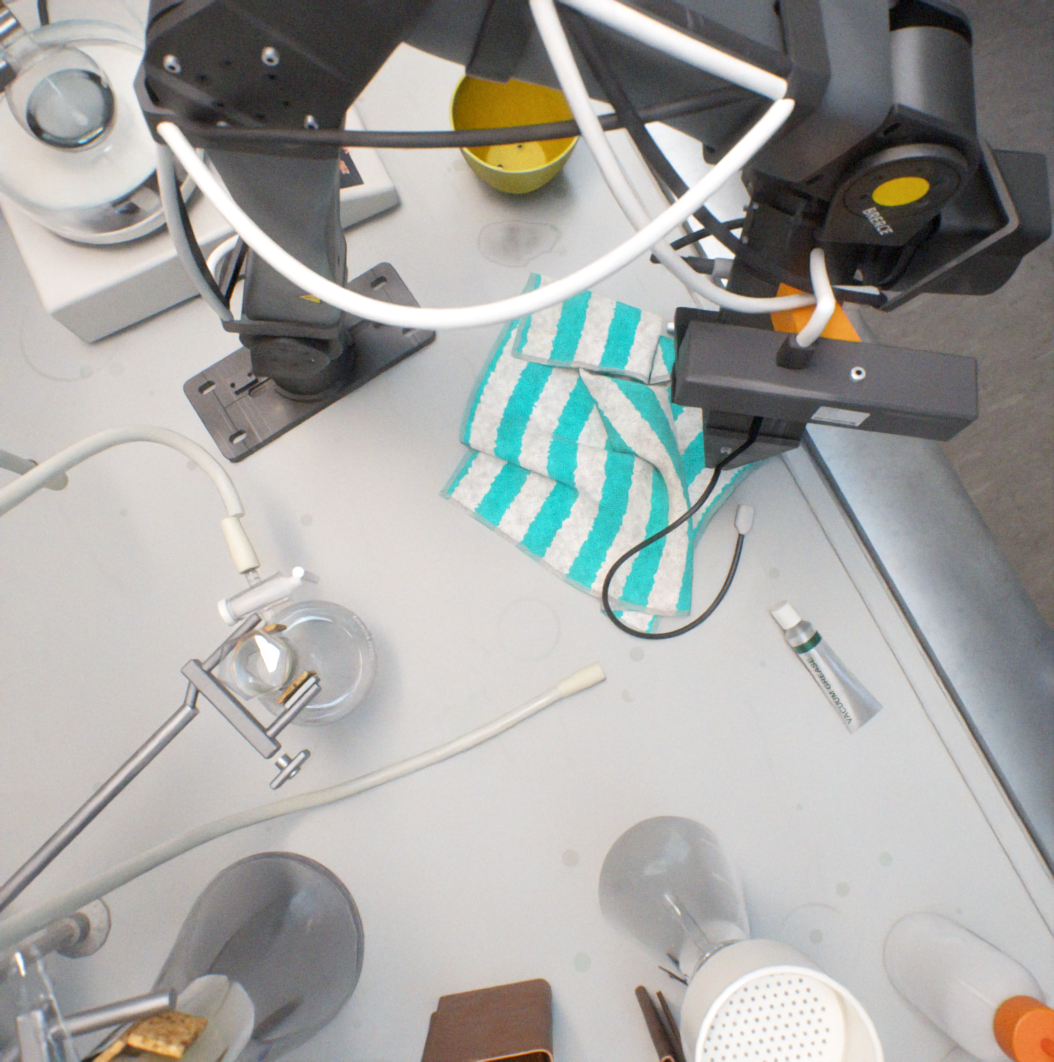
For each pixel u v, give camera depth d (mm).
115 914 593
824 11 298
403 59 706
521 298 259
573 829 605
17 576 632
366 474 647
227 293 504
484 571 635
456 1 253
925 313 1649
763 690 622
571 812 607
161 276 615
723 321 462
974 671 605
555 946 592
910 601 616
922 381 356
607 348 647
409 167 690
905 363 359
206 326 666
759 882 600
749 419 477
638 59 276
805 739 617
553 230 682
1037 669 599
